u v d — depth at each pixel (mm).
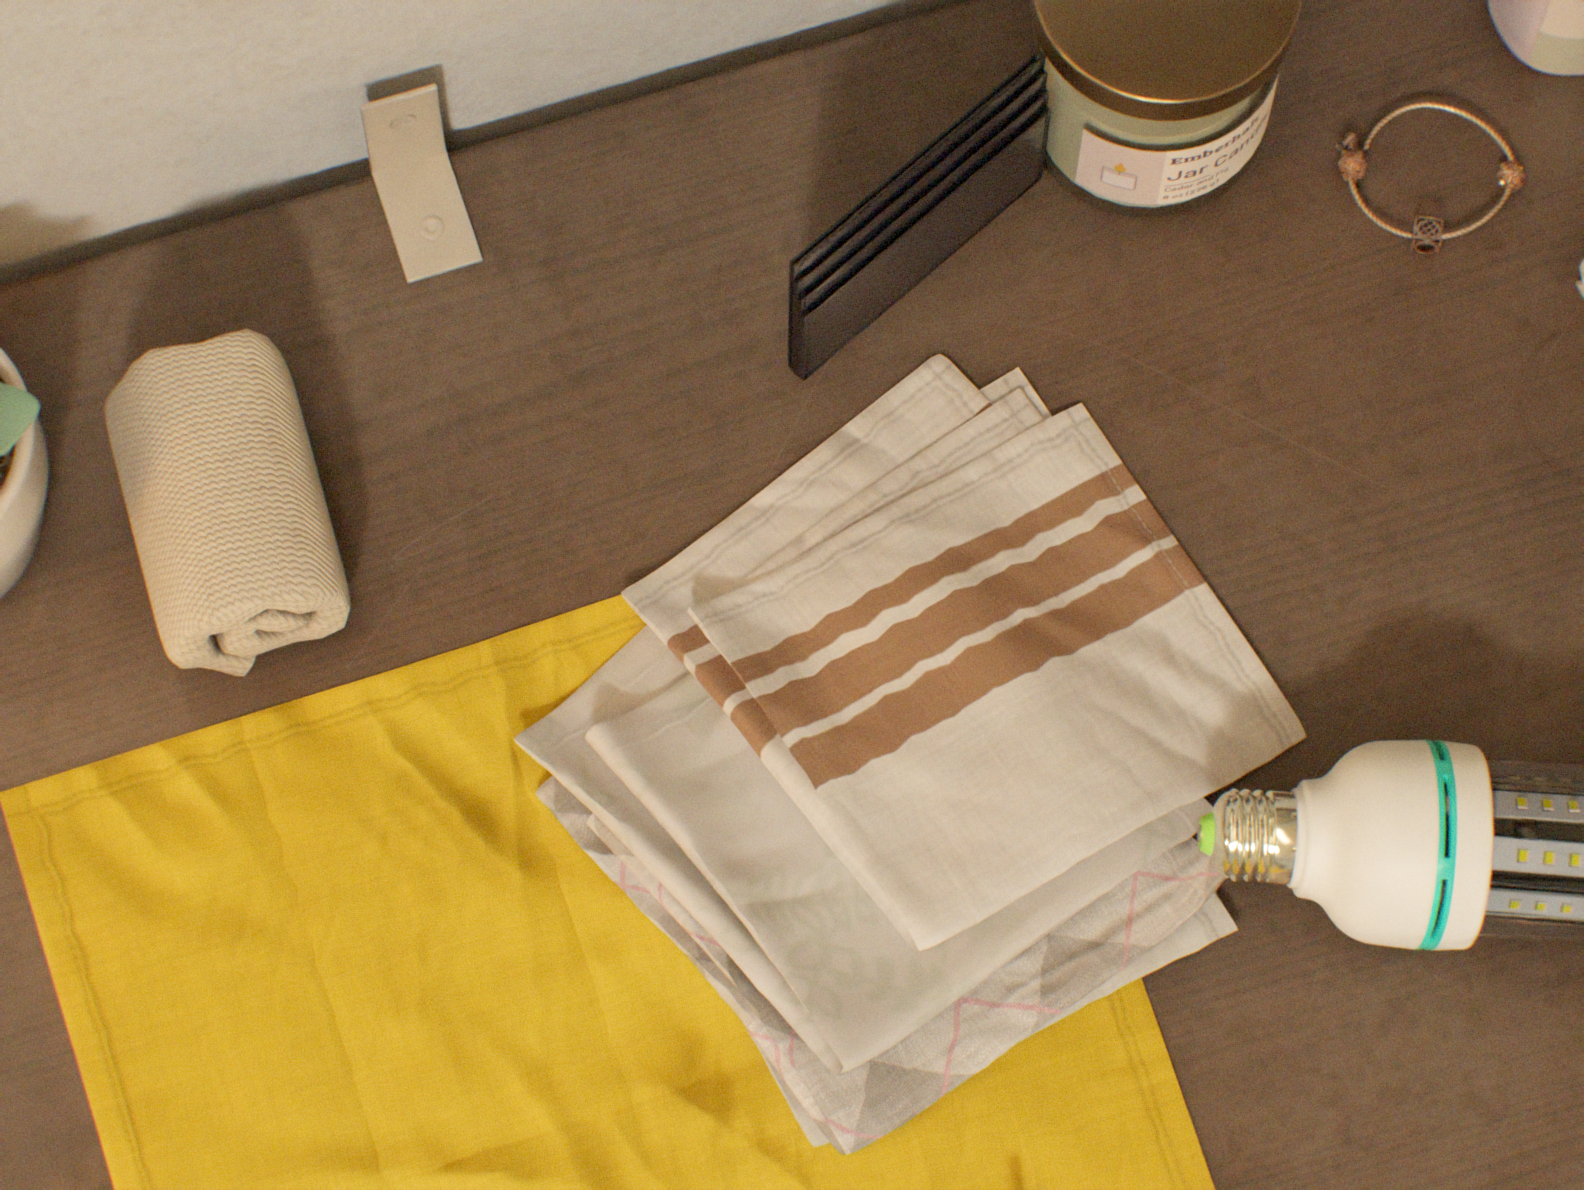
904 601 1307
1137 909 1280
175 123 1325
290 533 1274
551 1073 1273
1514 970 1287
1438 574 1330
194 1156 1264
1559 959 1289
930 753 1290
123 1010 1278
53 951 1284
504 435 1342
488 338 1353
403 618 1322
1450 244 1367
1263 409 1348
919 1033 1268
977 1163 1265
